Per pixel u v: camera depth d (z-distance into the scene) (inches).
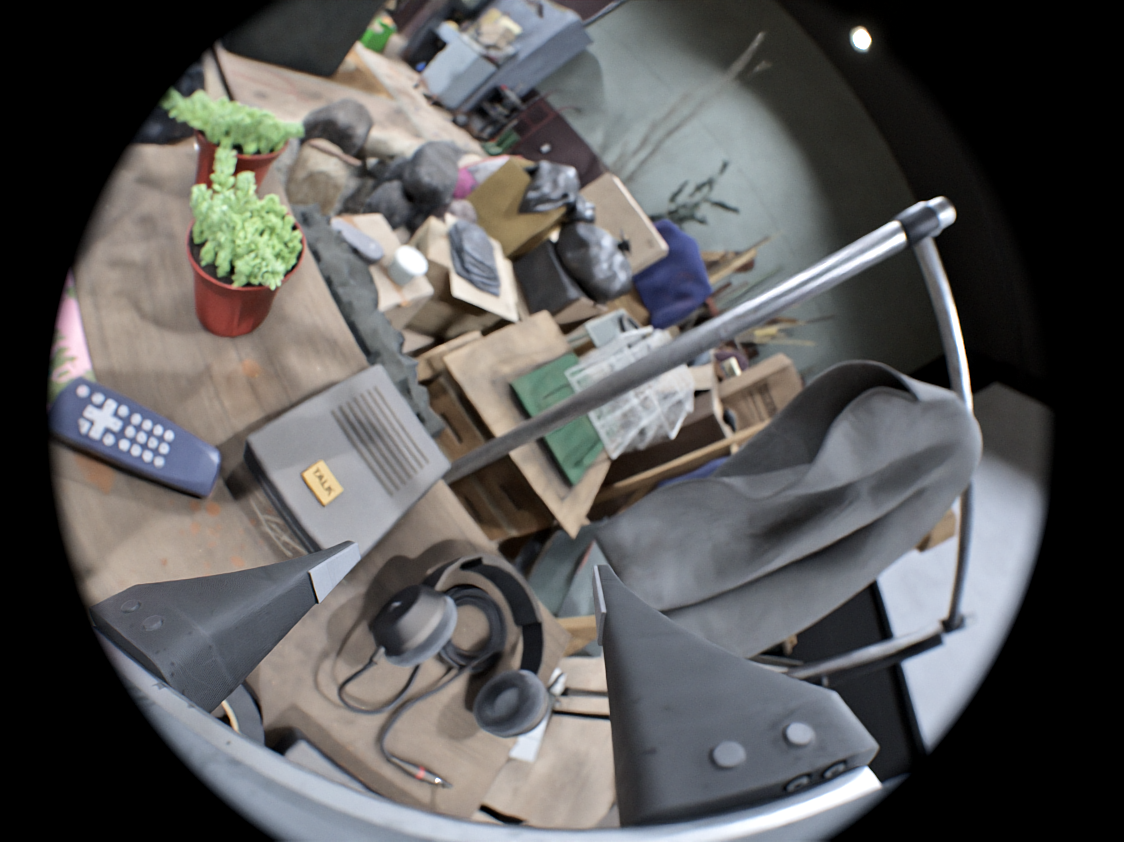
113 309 5.43
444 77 105.84
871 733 34.75
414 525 13.48
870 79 62.23
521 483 46.64
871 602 63.08
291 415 9.15
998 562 37.00
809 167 106.09
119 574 4.11
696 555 19.92
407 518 13.37
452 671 11.44
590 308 73.16
